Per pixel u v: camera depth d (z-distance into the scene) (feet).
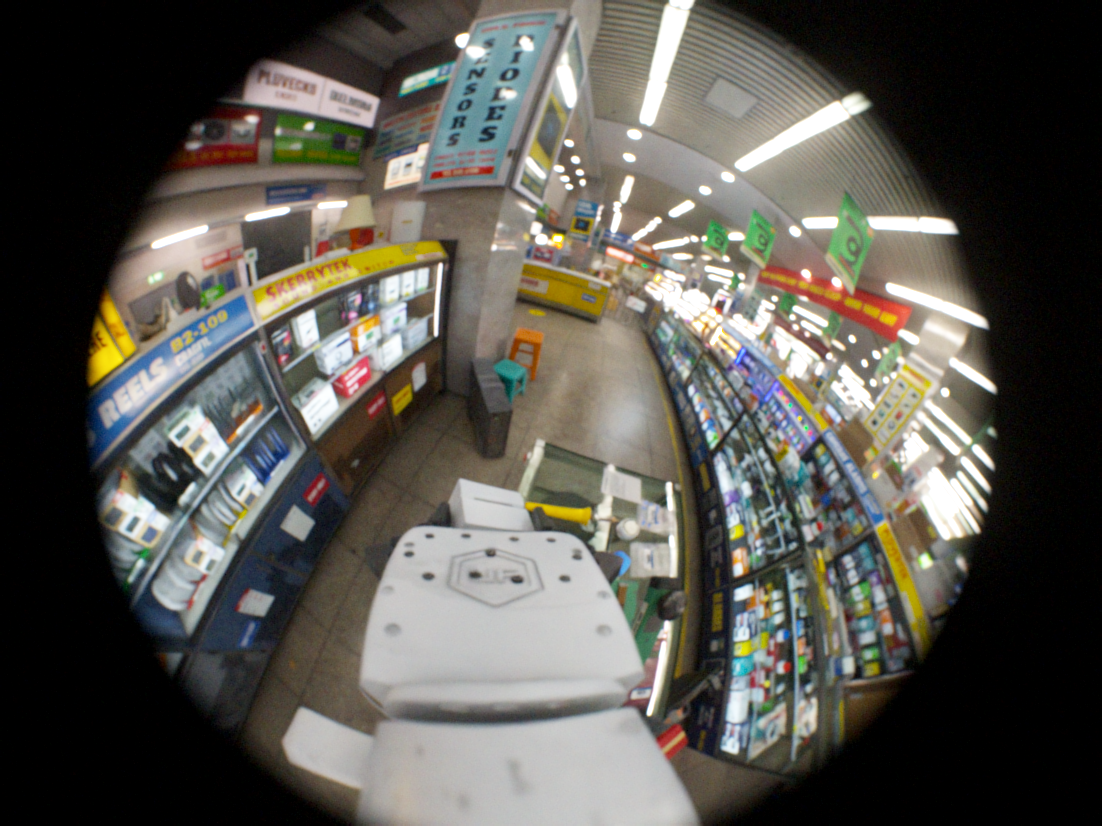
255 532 1.035
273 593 0.975
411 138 6.738
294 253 1.215
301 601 1.557
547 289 14.630
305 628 1.202
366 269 2.362
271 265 0.956
